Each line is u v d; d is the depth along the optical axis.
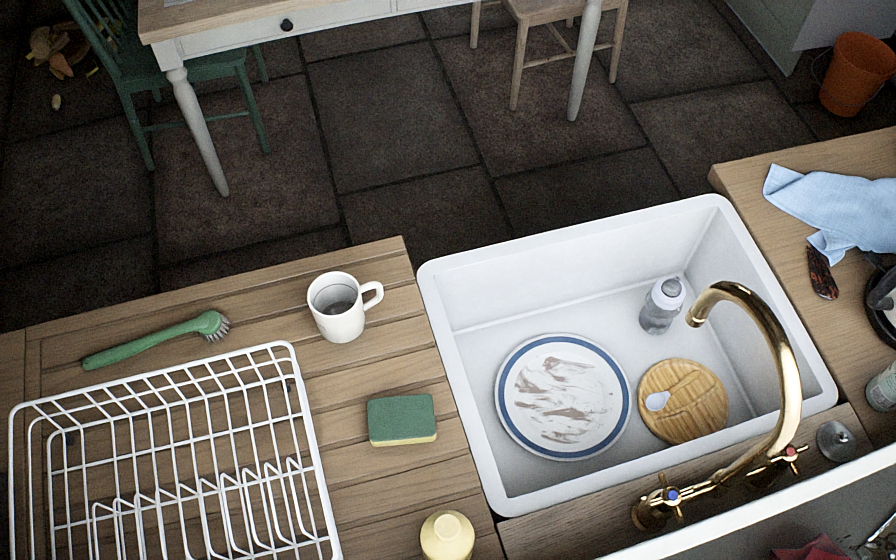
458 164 2.451
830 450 0.974
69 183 2.407
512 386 1.277
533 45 2.795
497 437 1.243
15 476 0.947
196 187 2.393
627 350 1.336
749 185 1.249
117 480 0.929
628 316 1.375
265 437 0.992
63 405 1.010
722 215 1.229
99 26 2.842
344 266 1.152
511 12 2.301
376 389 1.035
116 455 0.971
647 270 1.377
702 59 2.775
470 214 2.336
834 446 0.977
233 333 1.081
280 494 0.949
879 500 0.774
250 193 2.378
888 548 0.738
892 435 0.992
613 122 2.569
